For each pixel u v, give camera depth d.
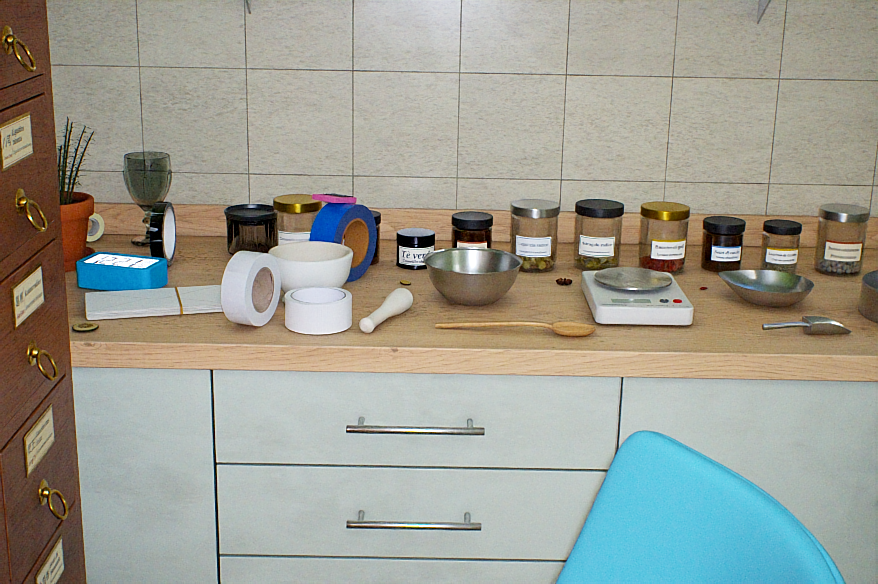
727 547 0.915
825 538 1.856
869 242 2.355
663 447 0.989
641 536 1.001
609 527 1.030
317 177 2.340
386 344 1.760
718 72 2.283
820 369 1.757
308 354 1.751
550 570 1.872
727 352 1.754
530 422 1.802
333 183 2.343
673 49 2.271
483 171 2.337
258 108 2.303
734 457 1.818
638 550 1.003
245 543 1.859
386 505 1.841
